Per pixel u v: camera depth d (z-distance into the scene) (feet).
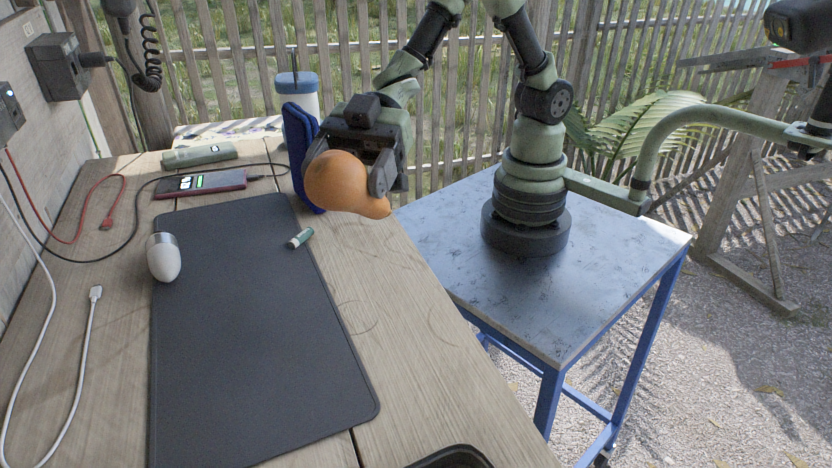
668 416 5.061
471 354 1.905
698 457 4.675
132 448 1.546
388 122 1.797
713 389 5.367
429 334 1.994
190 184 3.008
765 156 10.651
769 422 5.019
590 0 7.261
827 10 1.531
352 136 1.801
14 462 1.500
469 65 6.826
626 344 5.924
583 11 7.073
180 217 2.722
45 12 3.093
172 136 5.559
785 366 5.665
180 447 1.539
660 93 5.154
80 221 2.692
